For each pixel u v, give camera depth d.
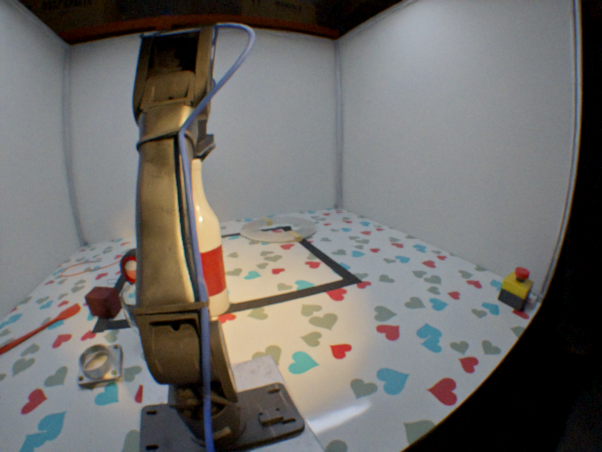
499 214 0.503
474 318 0.379
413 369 0.294
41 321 0.303
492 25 0.339
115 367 0.250
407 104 0.727
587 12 0.524
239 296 0.500
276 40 0.878
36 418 0.133
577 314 1.197
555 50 0.237
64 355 0.246
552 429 0.531
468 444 0.645
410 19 0.564
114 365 0.253
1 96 0.258
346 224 0.992
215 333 0.174
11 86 0.281
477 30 0.383
